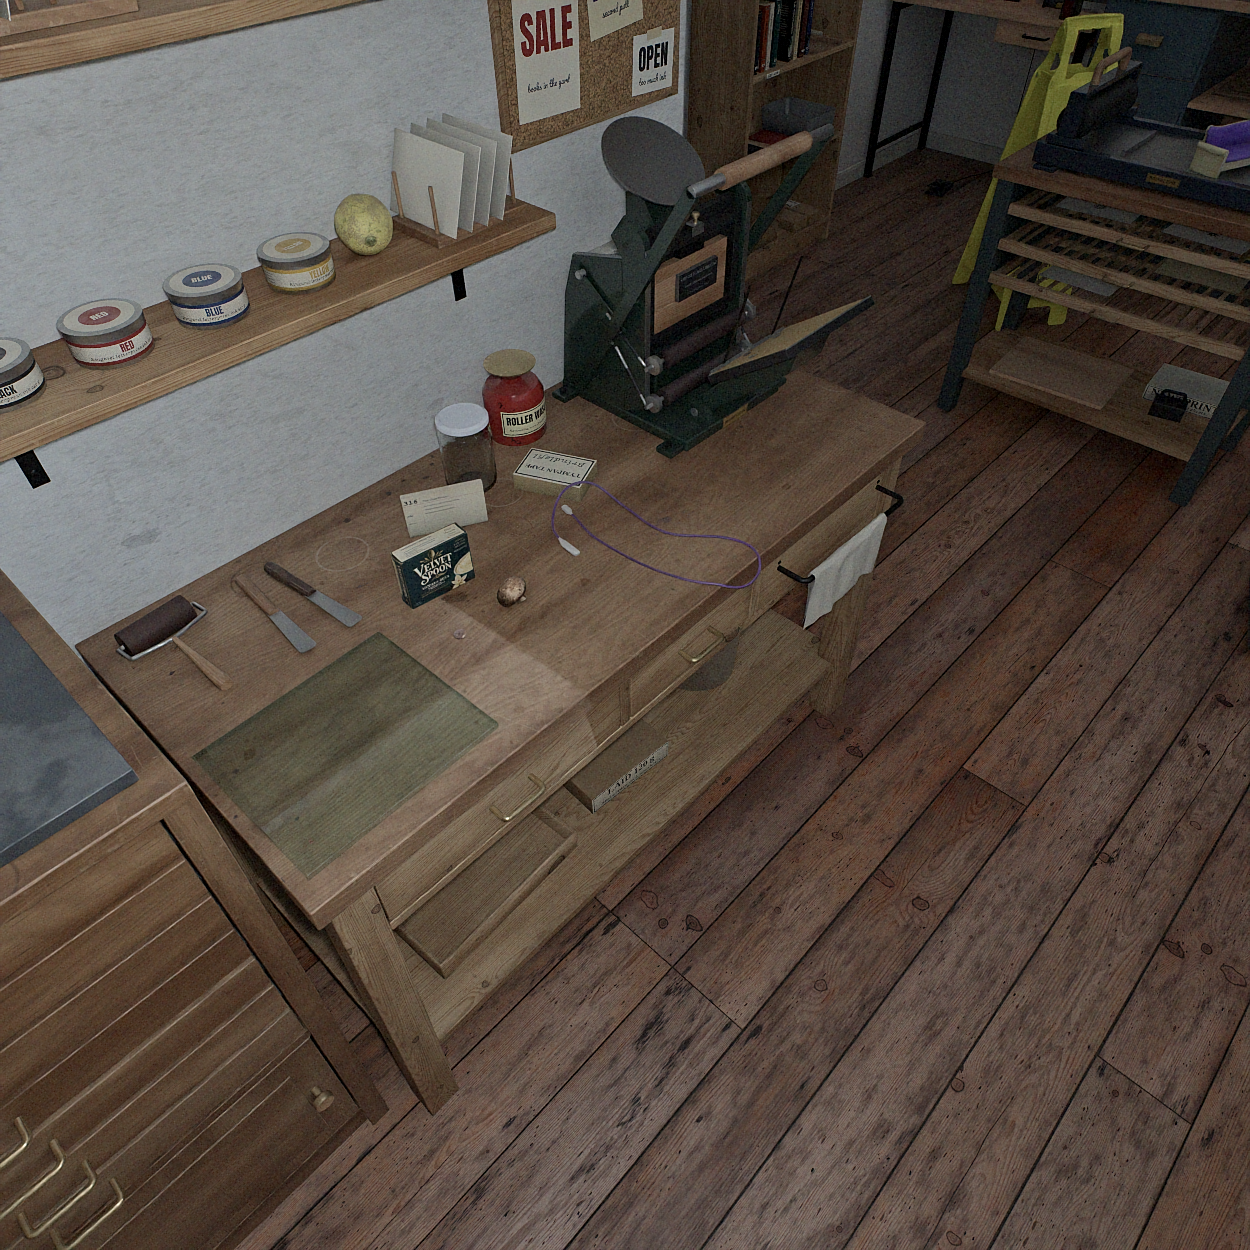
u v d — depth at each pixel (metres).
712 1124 1.572
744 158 1.295
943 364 3.312
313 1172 1.533
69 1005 0.920
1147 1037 1.663
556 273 1.621
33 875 0.812
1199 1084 1.608
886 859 1.919
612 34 1.440
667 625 1.296
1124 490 2.778
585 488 1.505
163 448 1.247
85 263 1.069
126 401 1.010
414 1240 1.464
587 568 1.383
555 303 1.655
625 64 1.488
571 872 1.708
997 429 3.018
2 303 1.029
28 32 0.815
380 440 1.514
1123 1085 1.608
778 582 1.556
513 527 1.455
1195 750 2.103
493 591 1.351
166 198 1.098
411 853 1.085
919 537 2.643
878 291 3.719
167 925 0.971
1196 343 2.463
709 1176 1.518
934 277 3.796
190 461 1.285
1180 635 2.355
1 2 0.787
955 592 2.480
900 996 1.719
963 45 4.483
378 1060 1.655
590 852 1.737
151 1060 1.056
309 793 1.107
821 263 3.909
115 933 0.917
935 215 4.233
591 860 1.725
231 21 0.898
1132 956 1.767
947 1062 1.637
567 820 1.787
